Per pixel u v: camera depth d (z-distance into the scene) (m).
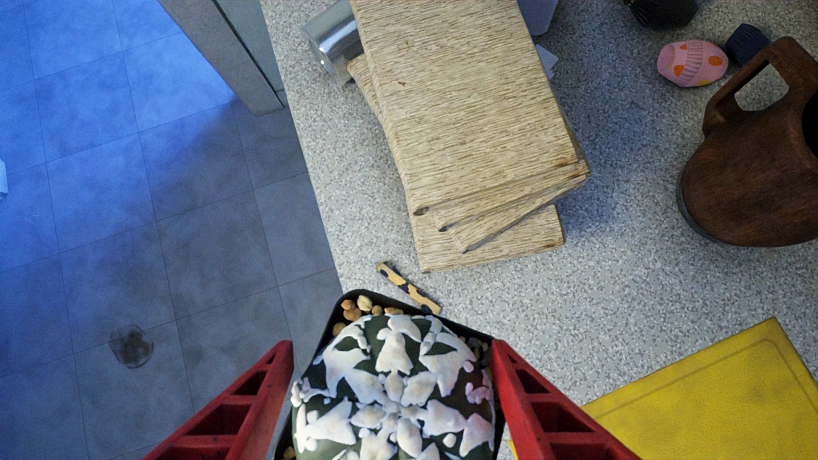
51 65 1.696
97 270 1.511
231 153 1.572
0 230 1.565
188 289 1.477
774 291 0.490
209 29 1.158
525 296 0.505
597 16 0.574
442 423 0.132
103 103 1.647
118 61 1.681
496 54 0.370
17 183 1.599
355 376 0.137
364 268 0.523
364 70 0.433
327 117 0.568
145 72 1.664
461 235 0.393
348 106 0.569
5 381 1.450
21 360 1.462
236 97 1.618
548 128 0.354
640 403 0.470
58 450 1.394
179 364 1.427
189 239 1.514
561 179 0.371
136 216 1.544
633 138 0.537
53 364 1.452
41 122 1.646
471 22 0.378
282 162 1.552
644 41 0.563
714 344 0.479
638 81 0.552
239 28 1.211
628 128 0.540
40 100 1.667
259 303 1.452
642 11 0.539
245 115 1.600
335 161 0.554
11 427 1.418
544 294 0.504
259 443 0.116
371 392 0.134
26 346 1.471
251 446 0.109
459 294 0.510
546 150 0.350
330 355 0.145
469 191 0.347
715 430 0.460
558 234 0.414
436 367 0.139
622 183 0.526
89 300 1.490
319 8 0.603
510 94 0.362
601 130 0.541
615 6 0.576
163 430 1.387
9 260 1.539
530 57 0.368
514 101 0.361
